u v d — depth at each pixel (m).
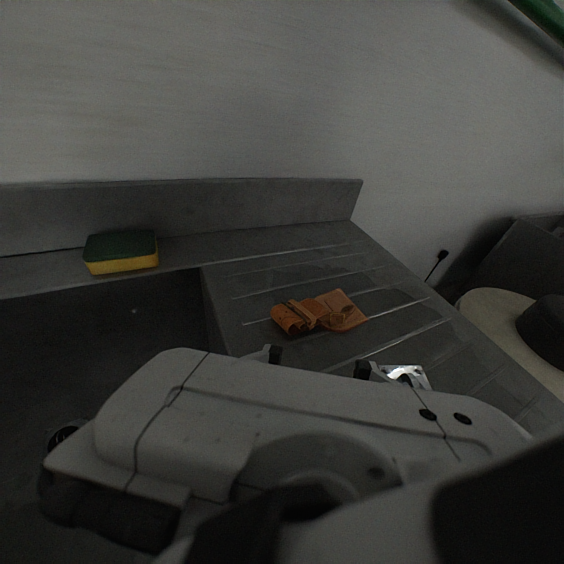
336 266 0.439
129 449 0.079
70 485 0.071
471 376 0.305
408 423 0.104
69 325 0.347
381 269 0.457
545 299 0.535
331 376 0.137
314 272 0.415
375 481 0.078
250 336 0.298
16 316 0.301
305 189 0.482
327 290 0.386
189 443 0.081
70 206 0.323
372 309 0.370
